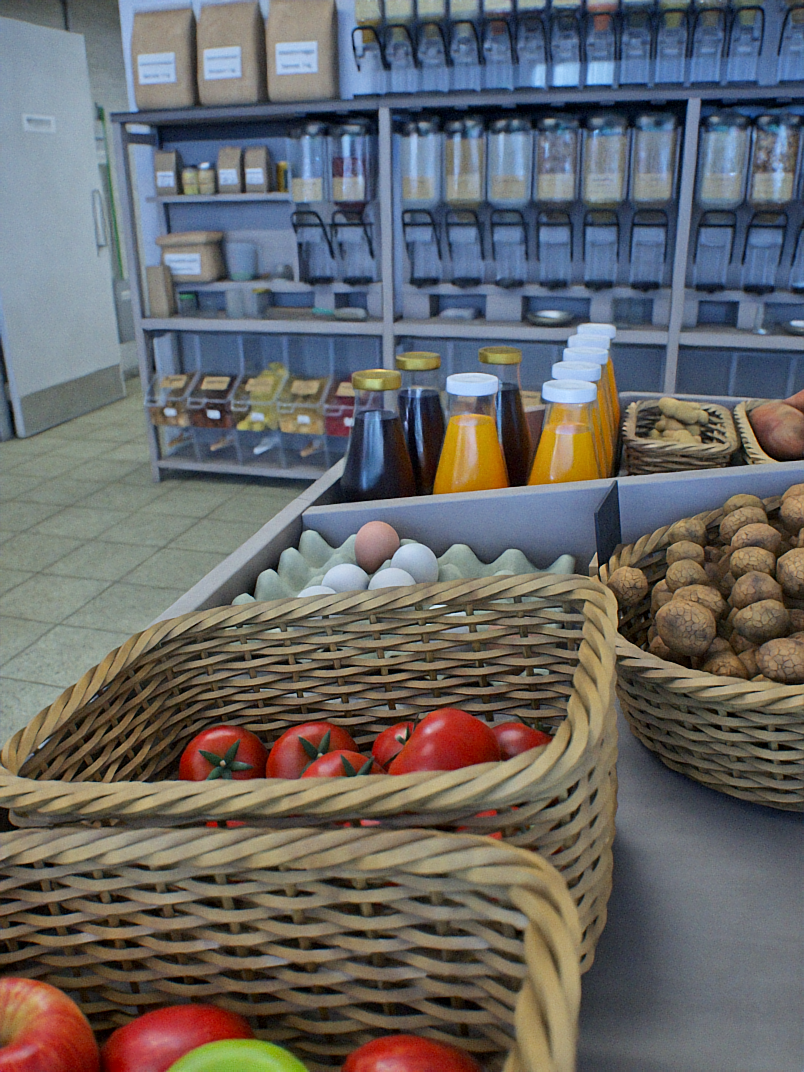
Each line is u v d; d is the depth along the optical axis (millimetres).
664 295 3028
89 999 417
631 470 1141
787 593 577
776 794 502
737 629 530
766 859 485
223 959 379
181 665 610
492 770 344
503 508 816
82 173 4690
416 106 2894
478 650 552
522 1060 235
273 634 592
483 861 314
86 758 527
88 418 4840
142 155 3553
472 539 836
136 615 2566
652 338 2960
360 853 337
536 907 283
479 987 338
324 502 943
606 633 435
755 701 467
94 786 411
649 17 2612
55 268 4559
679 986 415
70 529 3235
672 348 2954
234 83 3101
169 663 602
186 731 609
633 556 696
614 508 754
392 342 3223
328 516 871
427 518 842
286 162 3285
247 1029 341
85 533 3194
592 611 458
